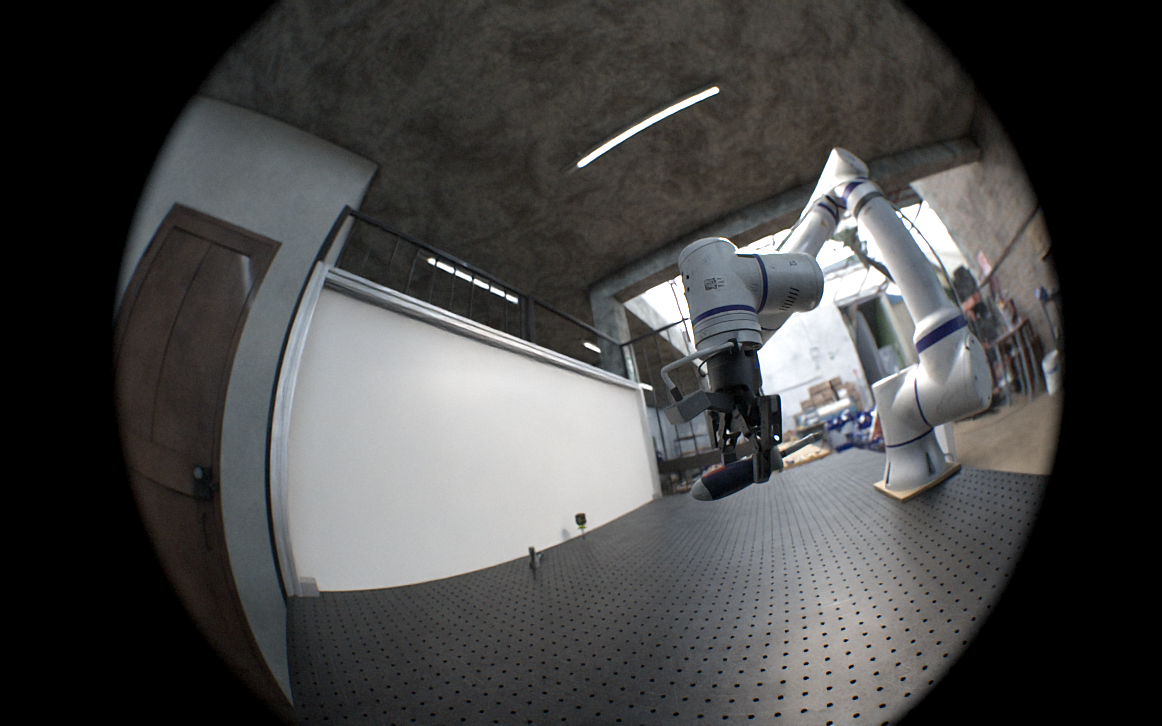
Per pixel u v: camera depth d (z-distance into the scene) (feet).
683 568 1.607
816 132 3.800
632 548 2.361
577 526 3.269
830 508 1.587
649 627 0.931
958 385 0.567
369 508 1.465
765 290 1.072
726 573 1.315
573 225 7.044
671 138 4.718
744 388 1.003
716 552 1.730
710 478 1.022
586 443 4.097
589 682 0.556
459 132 3.930
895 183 3.664
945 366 0.690
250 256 1.653
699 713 0.286
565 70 3.135
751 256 1.094
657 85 3.497
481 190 5.447
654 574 1.621
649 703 0.393
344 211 2.464
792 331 28.305
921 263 0.840
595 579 1.705
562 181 5.660
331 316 1.645
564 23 2.188
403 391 2.096
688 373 22.374
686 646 0.700
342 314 1.742
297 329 1.280
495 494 2.513
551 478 3.245
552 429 3.591
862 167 1.131
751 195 6.225
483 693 0.441
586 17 2.097
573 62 2.989
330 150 2.809
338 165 3.026
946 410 0.677
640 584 1.494
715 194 6.276
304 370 1.353
